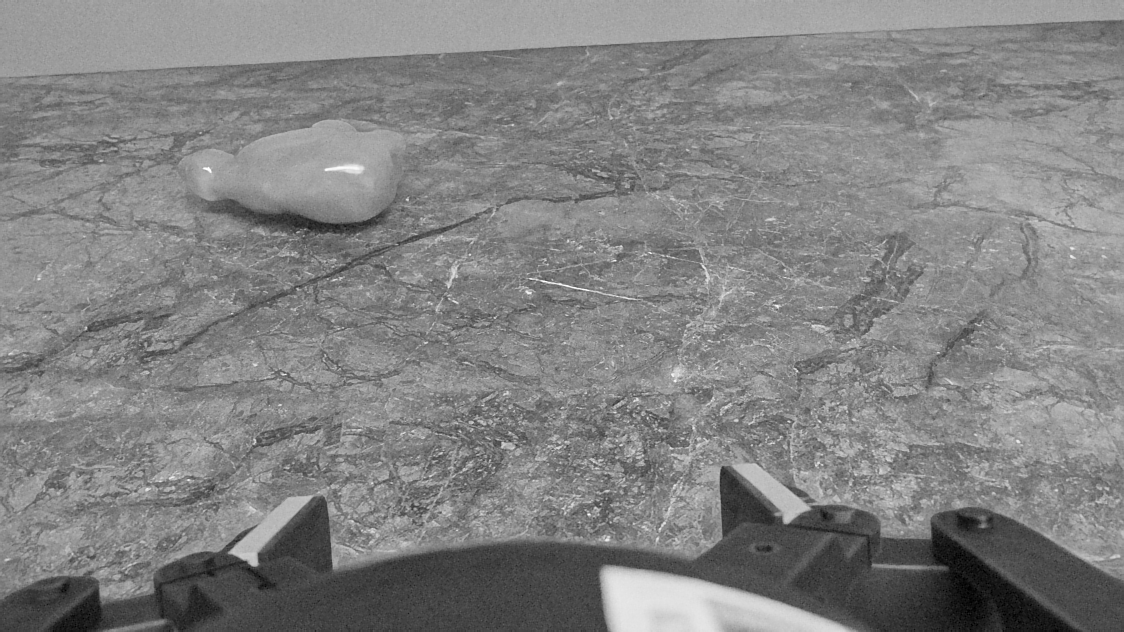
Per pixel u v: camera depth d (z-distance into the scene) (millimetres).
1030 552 101
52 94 686
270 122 626
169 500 307
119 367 375
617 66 728
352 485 312
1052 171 538
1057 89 669
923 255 450
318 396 356
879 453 323
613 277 434
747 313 405
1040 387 356
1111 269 436
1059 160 553
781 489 141
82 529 296
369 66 736
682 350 381
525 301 416
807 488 309
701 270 439
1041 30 811
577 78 702
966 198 507
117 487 313
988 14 818
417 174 544
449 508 302
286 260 453
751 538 99
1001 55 745
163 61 734
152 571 280
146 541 291
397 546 288
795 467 318
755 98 657
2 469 321
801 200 507
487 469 319
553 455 325
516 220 489
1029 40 783
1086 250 453
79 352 384
